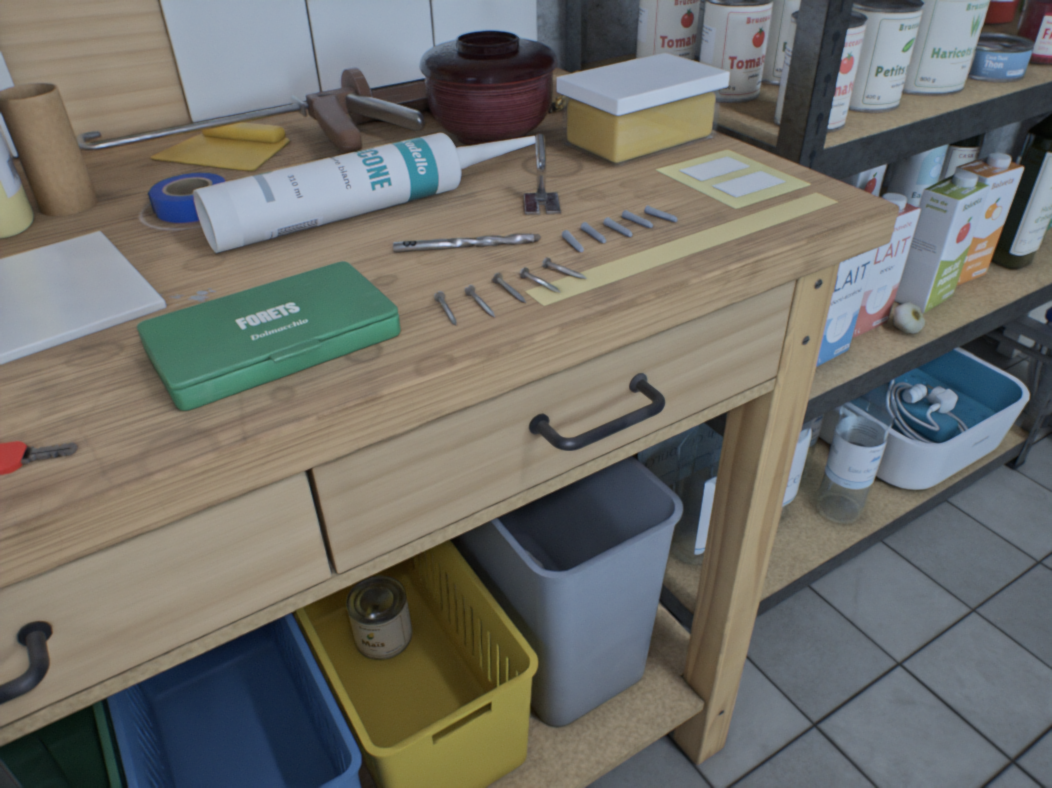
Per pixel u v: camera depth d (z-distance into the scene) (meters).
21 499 0.414
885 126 0.889
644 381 0.650
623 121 0.733
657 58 0.813
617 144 0.744
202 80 0.856
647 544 0.932
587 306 0.556
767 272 0.624
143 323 0.509
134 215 0.690
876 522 1.479
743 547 0.915
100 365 0.510
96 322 0.538
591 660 1.015
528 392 0.595
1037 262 1.383
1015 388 1.596
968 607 1.422
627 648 1.052
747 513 0.885
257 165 0.770
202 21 0.828
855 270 1.076
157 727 1.083
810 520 1.486
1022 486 1.660
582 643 0.977
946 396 1.580
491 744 0.959
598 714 1.097
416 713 1.100
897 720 1.254
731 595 0.967
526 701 0.949
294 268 0.608
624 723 1.086
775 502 0.900
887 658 1.342
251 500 0.508
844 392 1.130
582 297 0.566
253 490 0.466
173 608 0.518
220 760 1.052
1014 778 1.177
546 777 1.029
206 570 0.517
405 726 1.085
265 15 0.857
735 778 1.186
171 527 0.486
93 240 0.637
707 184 0.718
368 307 0.520
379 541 0.590
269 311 0.518
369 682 1.140
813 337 0.768
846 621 1.403
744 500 0.881
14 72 0.771
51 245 0.632
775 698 1.288
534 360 0.535
